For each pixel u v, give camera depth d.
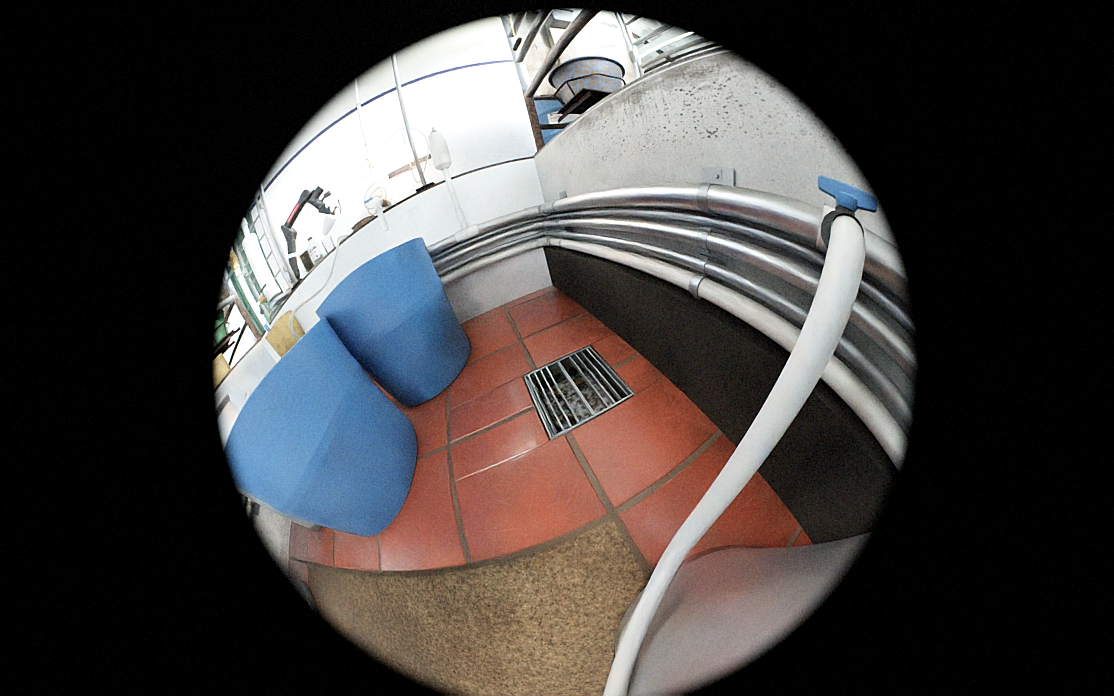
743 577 0.071
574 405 0.602
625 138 0.266
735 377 0.289
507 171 0.648
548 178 0.655
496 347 0.774
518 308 0.989
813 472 0.134
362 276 0.309
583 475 0.377
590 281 0.682
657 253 0.364
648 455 0.377
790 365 0.061
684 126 0.152
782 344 0.183
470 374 0.685
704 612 0.059
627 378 0.539
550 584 0.221
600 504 0.326
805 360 0.051
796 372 0.056
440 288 0.584
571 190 0.577
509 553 0.273
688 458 0.348
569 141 0.407
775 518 0.180
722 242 0.217
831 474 0.097
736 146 0.114
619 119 0.233
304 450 0.136
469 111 0.648
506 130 0.888
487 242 0.794
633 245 0.417
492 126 0.821
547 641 0.127
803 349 0.052
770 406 0.072
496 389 0.605
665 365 0.494
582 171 0.463
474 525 0.318
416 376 0.543
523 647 0.114
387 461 0.335
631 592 0.187
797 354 0.056
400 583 0.183
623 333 0.637
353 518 0.204
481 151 0.948
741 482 0.082
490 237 0.794
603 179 0.418
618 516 0.303
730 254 0.217
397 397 0.570
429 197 0.575
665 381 0.502
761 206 0.126
